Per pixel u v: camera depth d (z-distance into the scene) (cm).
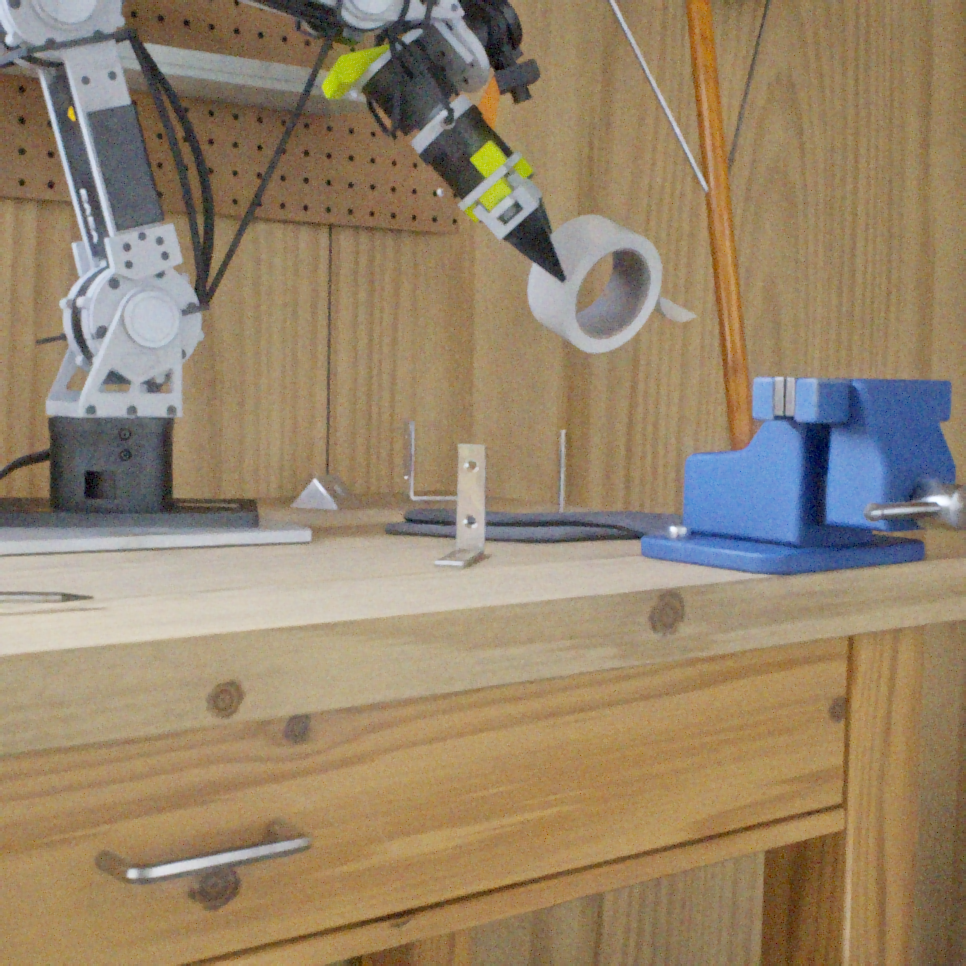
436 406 167.6
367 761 87.4
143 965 79.6
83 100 113.2
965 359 225.4
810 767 111.2
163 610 83.9
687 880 196.6
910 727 117.4
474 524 110.6
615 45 179.9
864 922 115.5
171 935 80.5
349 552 111.0
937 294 220.3
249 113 148.7
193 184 145.6
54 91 116.5
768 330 199.1
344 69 126.8
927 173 217.1
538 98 173.4
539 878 97.0
